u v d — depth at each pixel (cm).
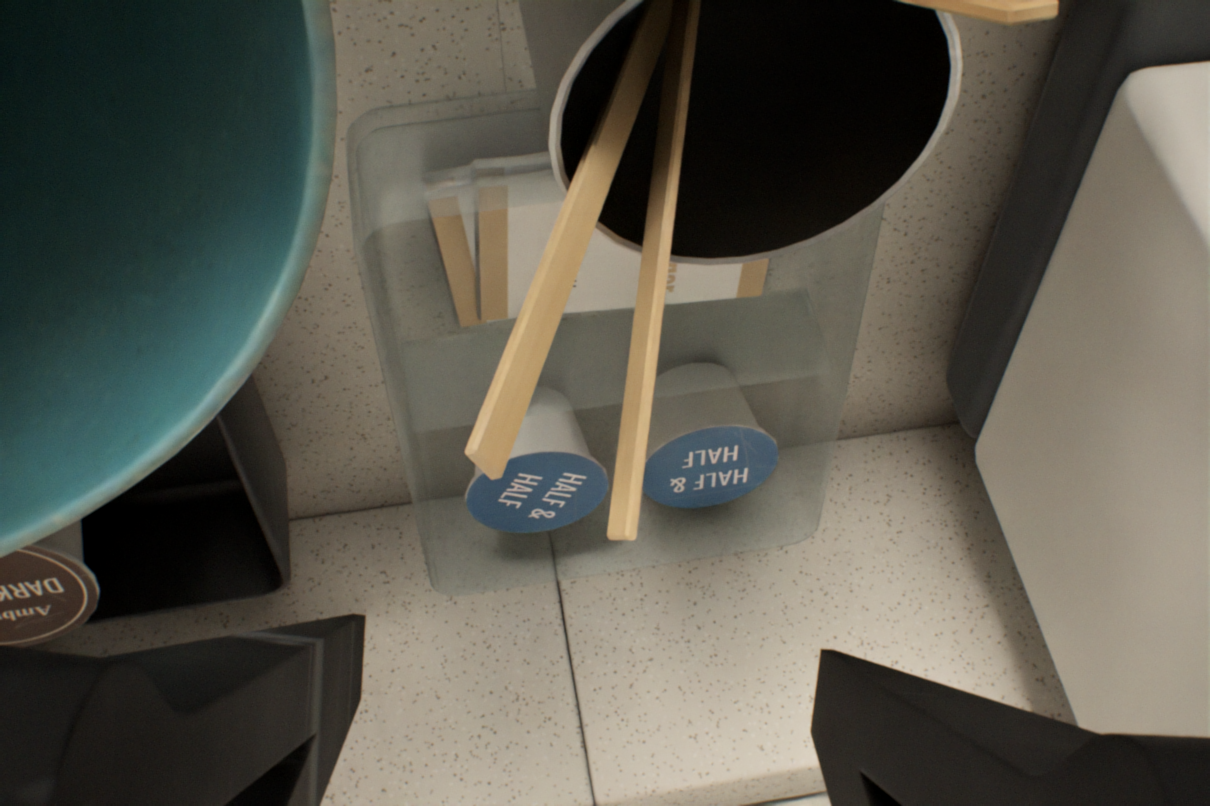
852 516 41.0
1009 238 34.0
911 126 21.5
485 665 38.3
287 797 13.3
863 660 15.3
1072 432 31.9
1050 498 33.5
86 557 37.5
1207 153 26.3
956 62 19.8
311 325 34.7
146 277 19.3
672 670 38.2
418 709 37.6
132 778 9.4
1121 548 30.2
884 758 13.6
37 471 19.2
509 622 39.1
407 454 39.6
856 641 38.6
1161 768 8.8
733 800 37.5
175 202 19.1
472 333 35.9
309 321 34.5
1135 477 29.2
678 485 37.8
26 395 19.9
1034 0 14.1
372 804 36.0
